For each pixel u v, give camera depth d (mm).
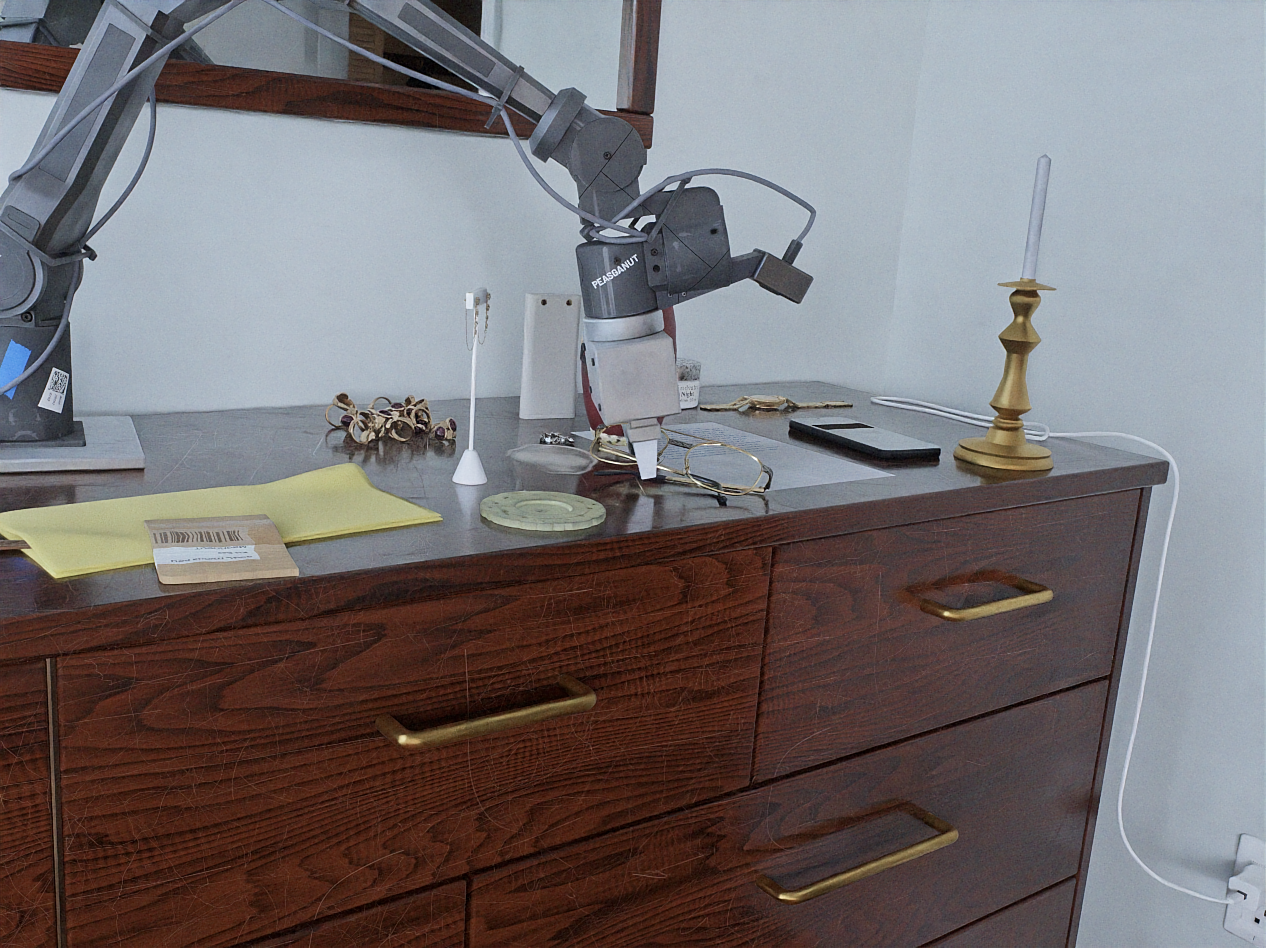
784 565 913
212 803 681
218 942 702
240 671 674
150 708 648
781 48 1432
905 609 1011
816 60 1468
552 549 768
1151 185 1341
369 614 714
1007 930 1222
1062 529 1123
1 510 758
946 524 1019
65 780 630
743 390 1434
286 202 1126
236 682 674
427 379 1252
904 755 1055
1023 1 1449
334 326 1180
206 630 644
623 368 889
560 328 1162
